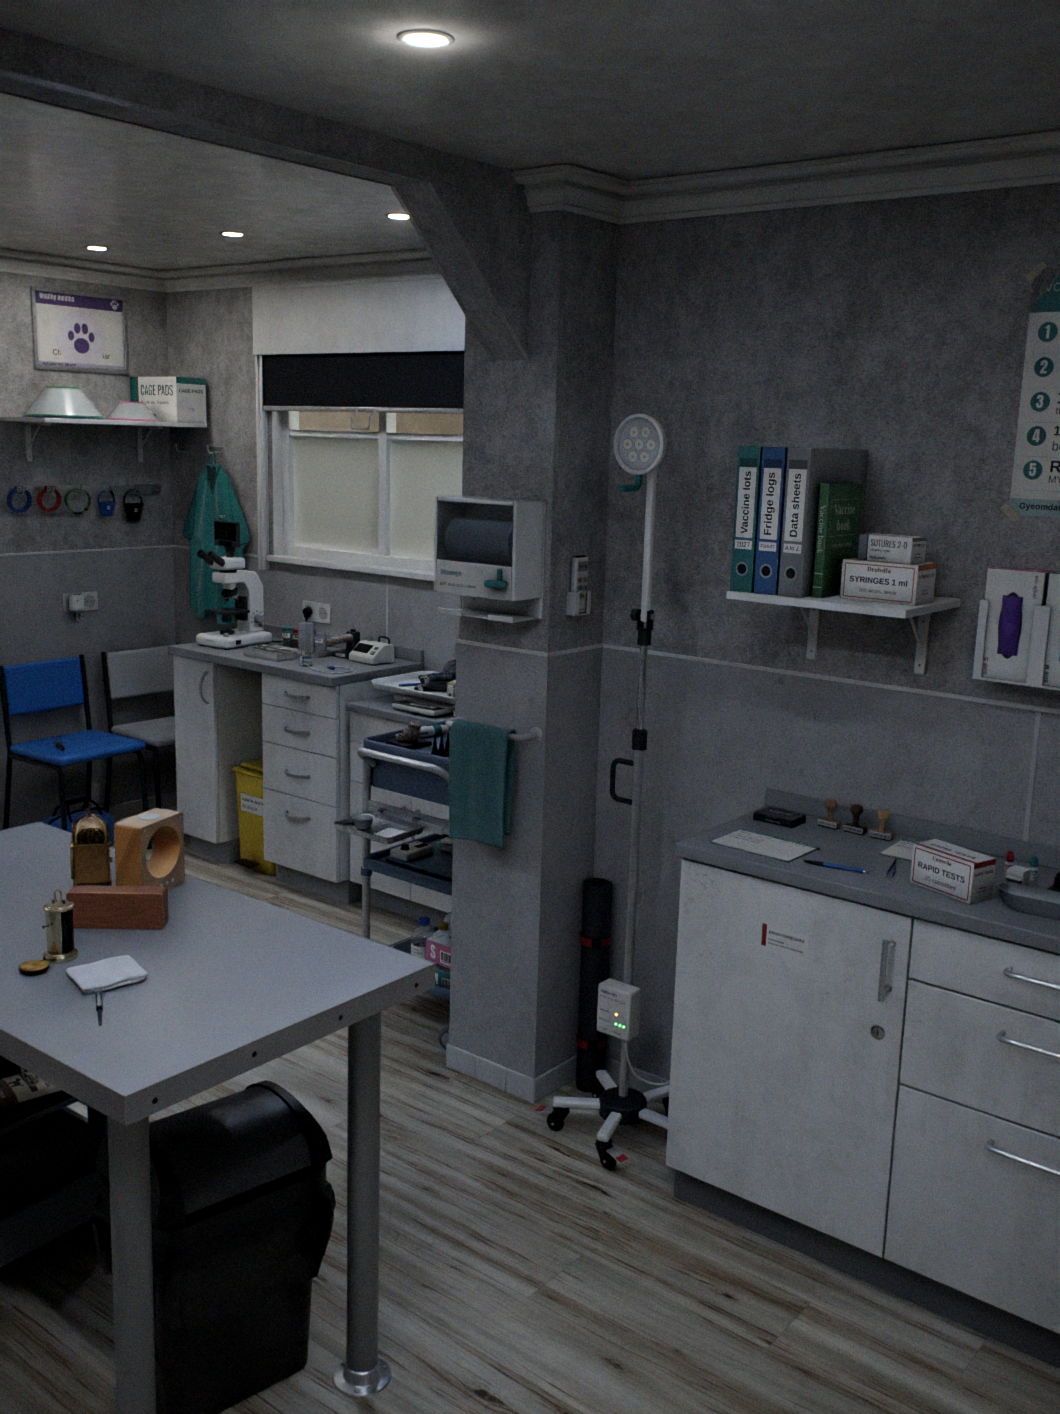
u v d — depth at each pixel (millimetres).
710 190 3128
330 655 5280
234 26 2081
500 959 3608
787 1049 2865
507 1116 3528
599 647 3527
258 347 5470
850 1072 2777
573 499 3353
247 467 5708
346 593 5426
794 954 2821
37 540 5570
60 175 3600
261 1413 2448
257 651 5179
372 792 4886
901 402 2942
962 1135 2640
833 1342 2686
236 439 5727
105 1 1982
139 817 2666
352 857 5005
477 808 3452
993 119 2529
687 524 3329
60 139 3144
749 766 3309
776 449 2831
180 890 2709
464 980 3706
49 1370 2546
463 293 3178
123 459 5836
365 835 3724
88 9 2023
